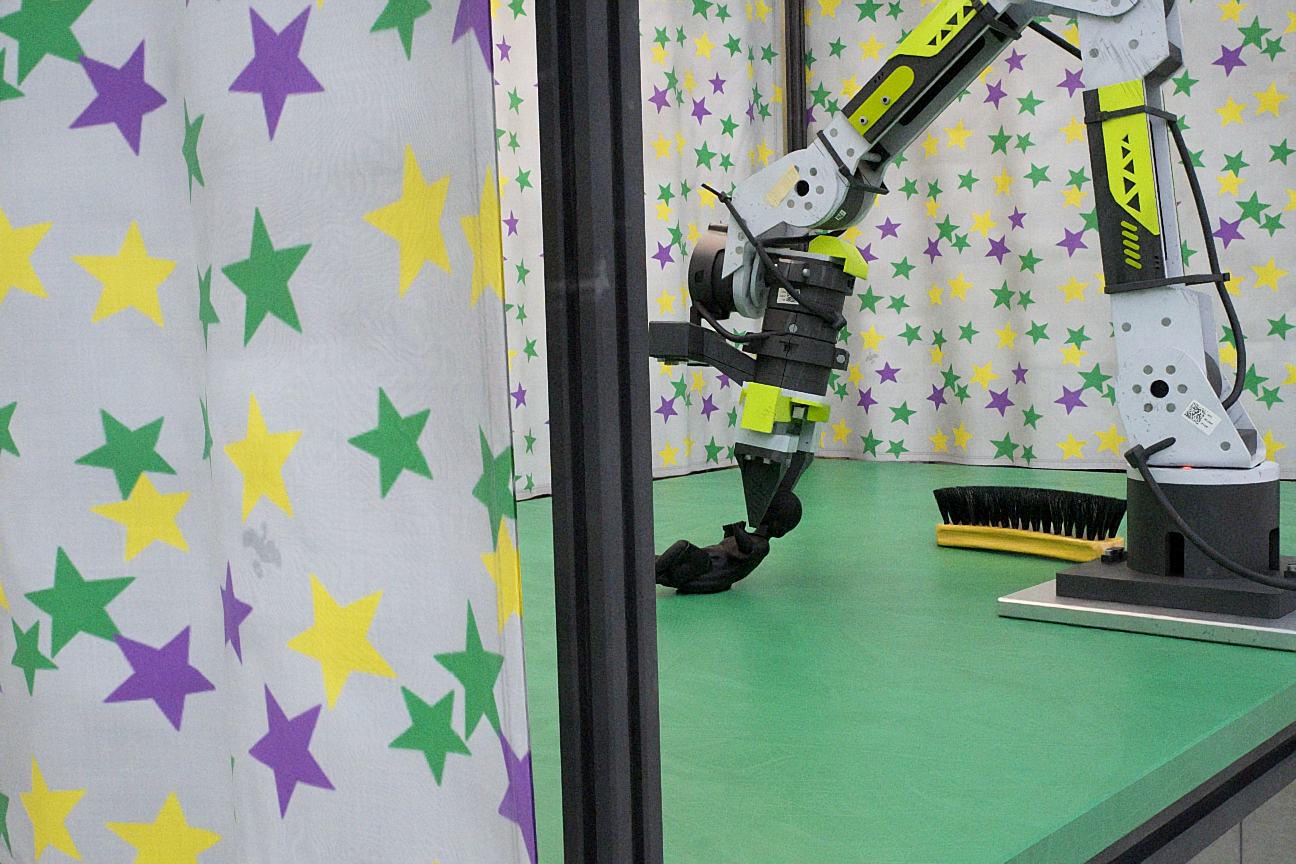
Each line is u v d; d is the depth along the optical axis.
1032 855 0.566
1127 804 0.631
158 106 0.483
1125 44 0.953
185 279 0.483
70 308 0.499
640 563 0.390
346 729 0.415
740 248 1.099
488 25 0.345
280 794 0.430
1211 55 1.691
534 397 1.724
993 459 1.914
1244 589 0.902
